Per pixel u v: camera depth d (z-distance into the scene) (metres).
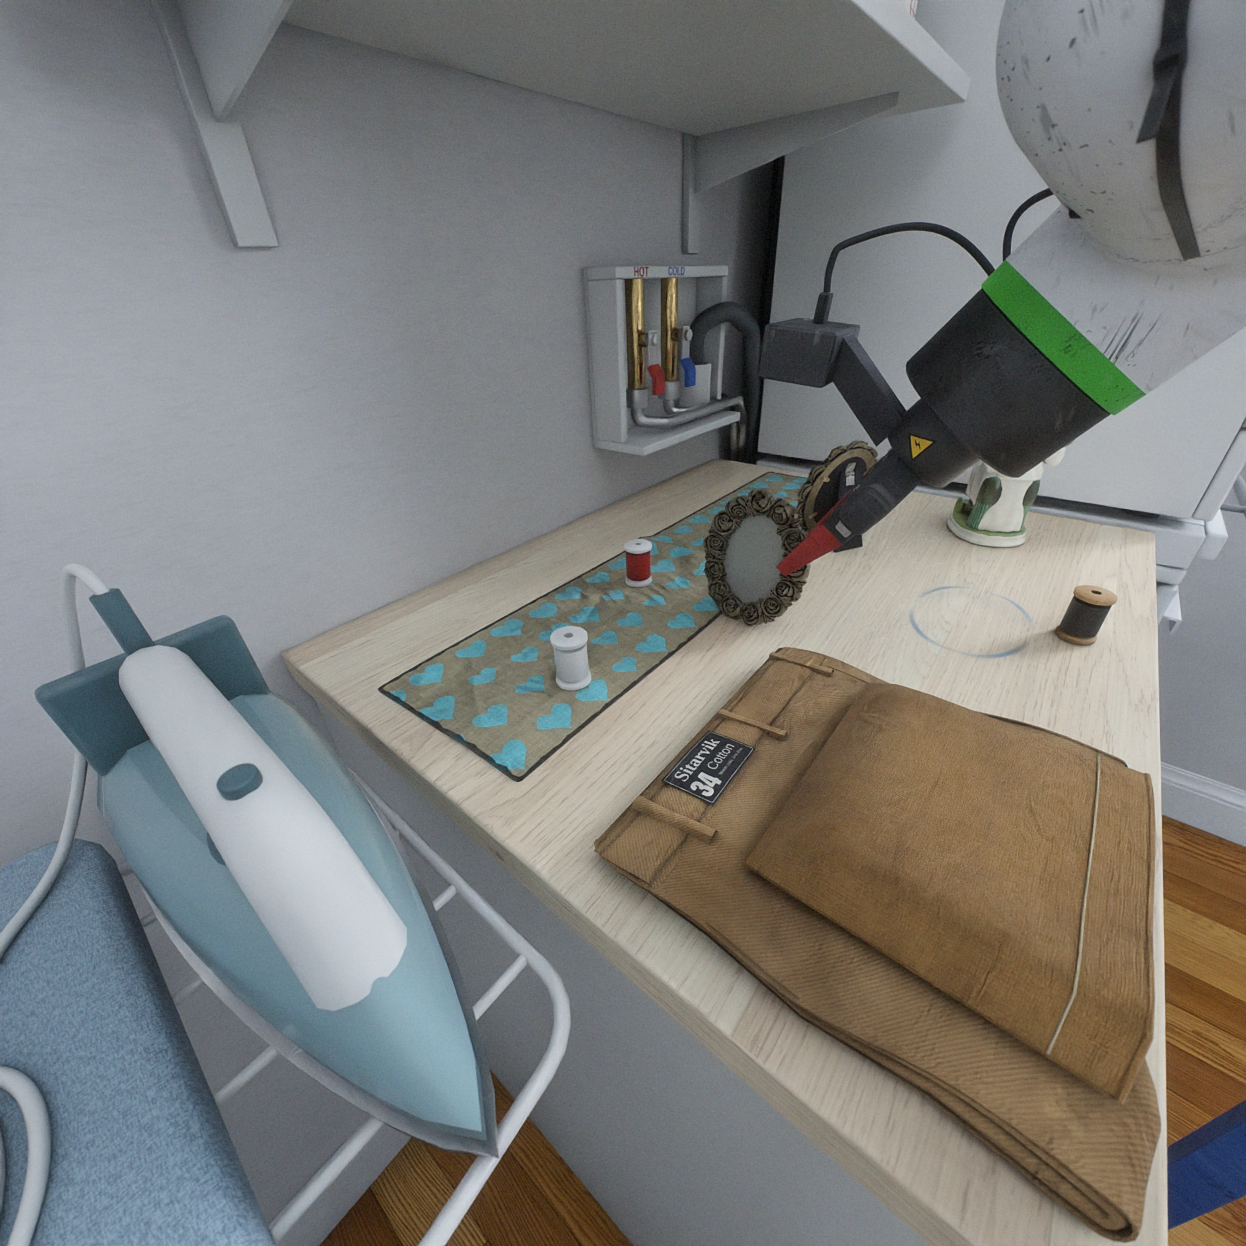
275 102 0.359
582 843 0.299
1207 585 1.093
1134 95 0.147
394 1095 0.198
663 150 0.637
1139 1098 0.180
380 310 0.452
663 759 0.350
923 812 0.248
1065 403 0.270
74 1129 0.202
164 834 0.250
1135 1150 0.172
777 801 0.293
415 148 0.433
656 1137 0.406
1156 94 0.137
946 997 0.209
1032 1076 0.189
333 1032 0.200
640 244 0.656
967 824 0.242
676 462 0.866
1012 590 0.516
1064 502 0.705
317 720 0.526
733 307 0.723
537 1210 0.789
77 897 0.283
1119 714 0.368
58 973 0.251
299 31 0.357
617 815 0.314
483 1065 0.224
